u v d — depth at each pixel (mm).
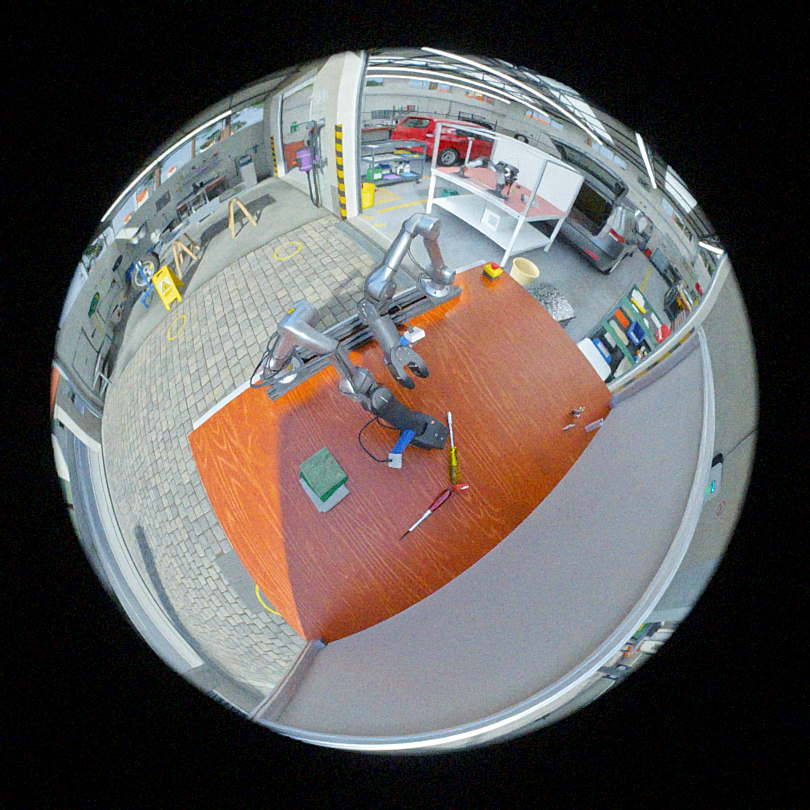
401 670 303
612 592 191
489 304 1081
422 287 1027
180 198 2131
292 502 753
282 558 679
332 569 685
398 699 178
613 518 375
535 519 710
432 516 770
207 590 1129
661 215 1853
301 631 571
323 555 700
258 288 2136
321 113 1048
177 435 1583
